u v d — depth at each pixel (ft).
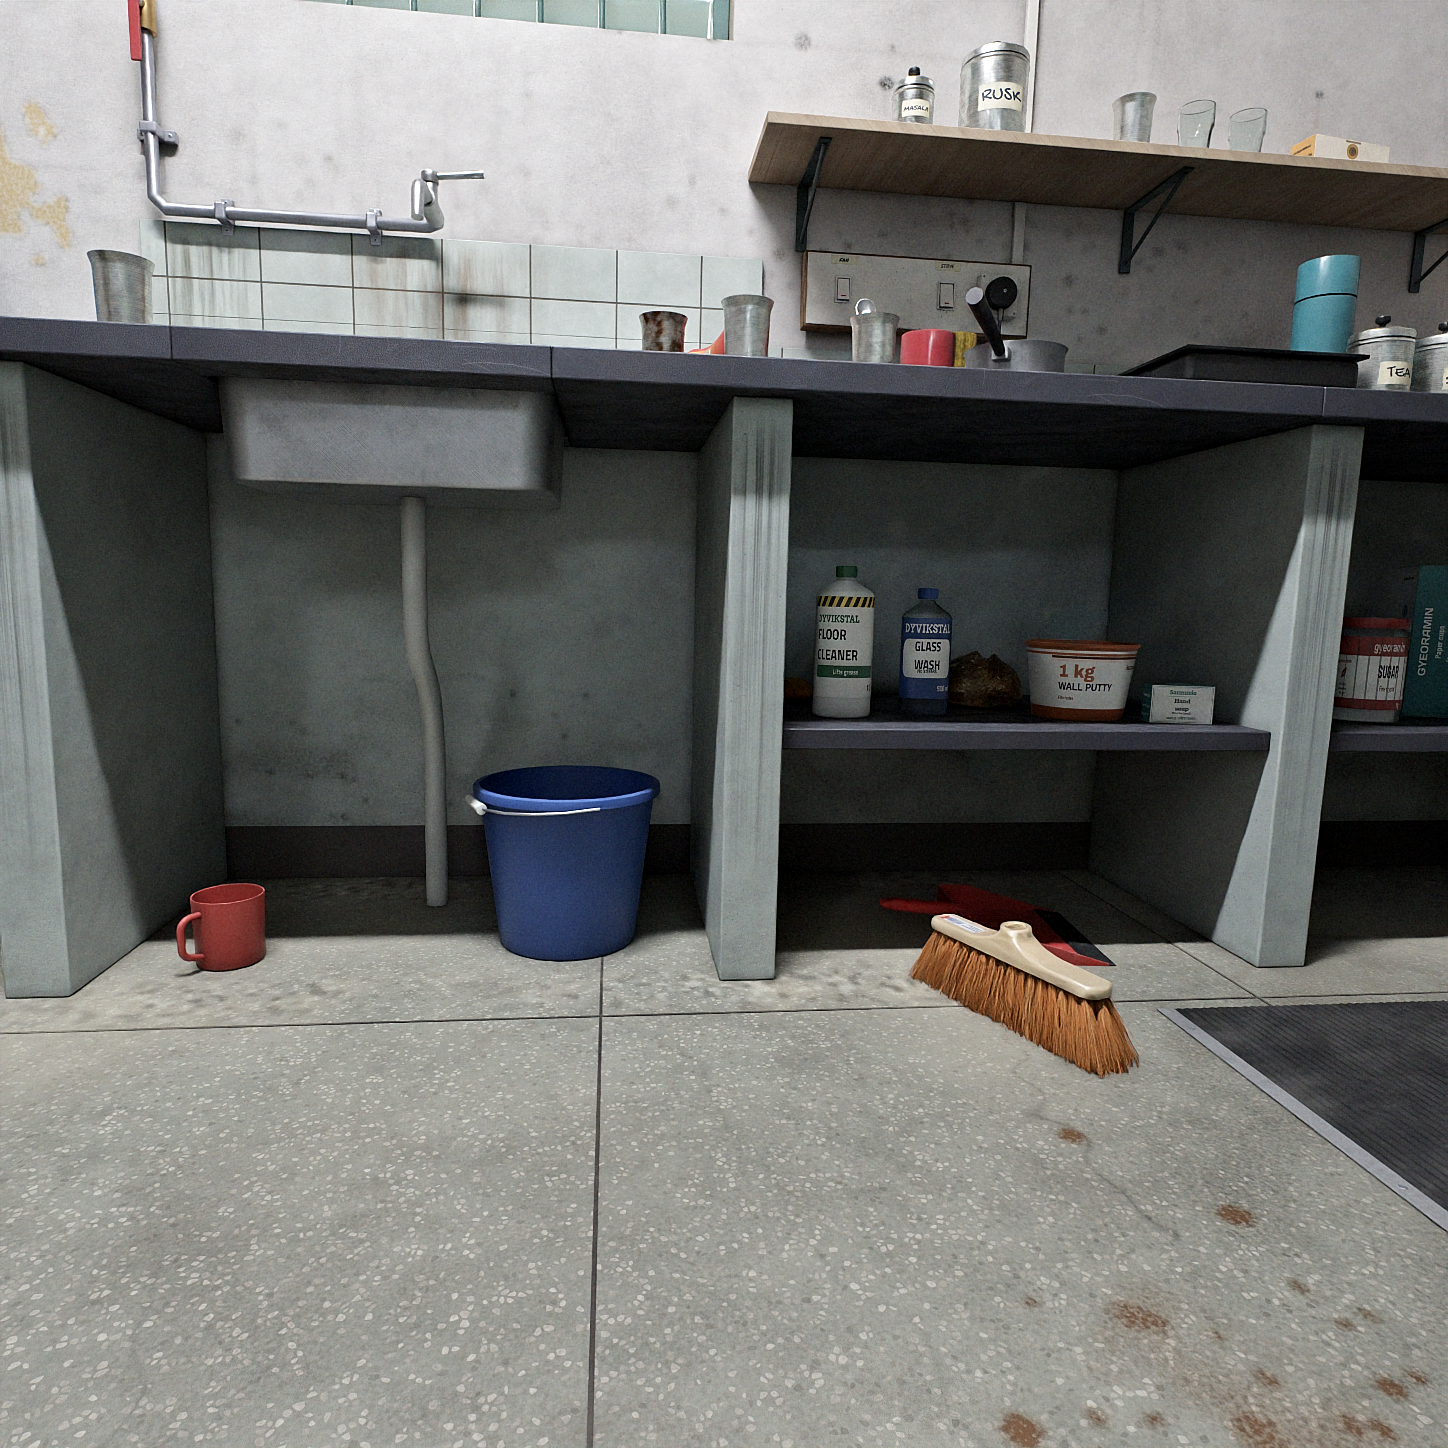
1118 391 4.074
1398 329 4.548
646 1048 3.721
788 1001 4.183
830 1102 3.355
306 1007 4.011
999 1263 2.559
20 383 3.702
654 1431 2.021
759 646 4.181
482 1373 2.160
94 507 4.213
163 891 4.892
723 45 5.397
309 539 5.512
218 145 5.175
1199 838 5.153
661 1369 2.183
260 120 5.181
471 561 5.633
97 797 4.255
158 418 4.801
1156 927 5.256
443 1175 2.885
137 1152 2.965
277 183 5.234
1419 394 4.233
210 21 5.088
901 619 5.984
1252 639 4.739
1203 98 5.748
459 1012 3.998
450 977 4.356
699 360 3.857
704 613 5.194
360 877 5.819
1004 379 4.010
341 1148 3.012
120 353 3.609
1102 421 4.420
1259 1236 2.694
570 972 4.445
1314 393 4.176
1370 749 4.669
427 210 4.910
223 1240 2.577
